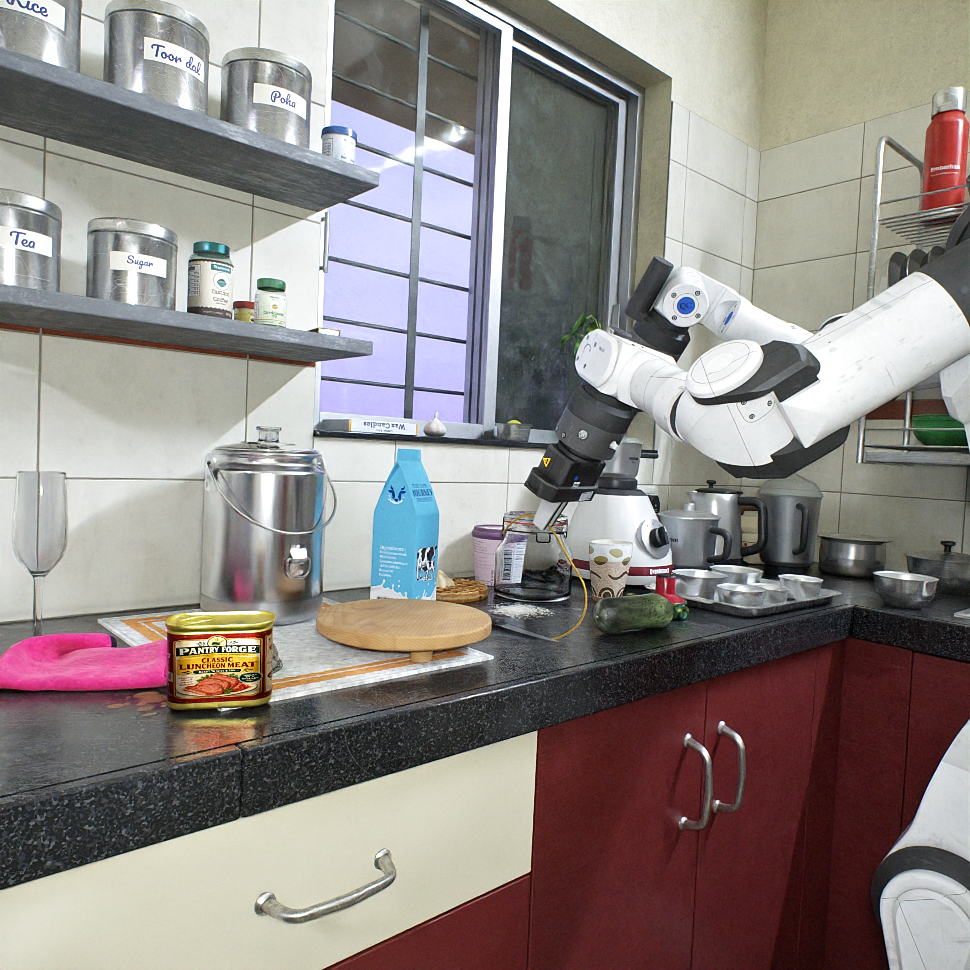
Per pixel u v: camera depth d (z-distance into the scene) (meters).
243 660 0.732
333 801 0.734
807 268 2.140
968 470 1.837
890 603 1.472
